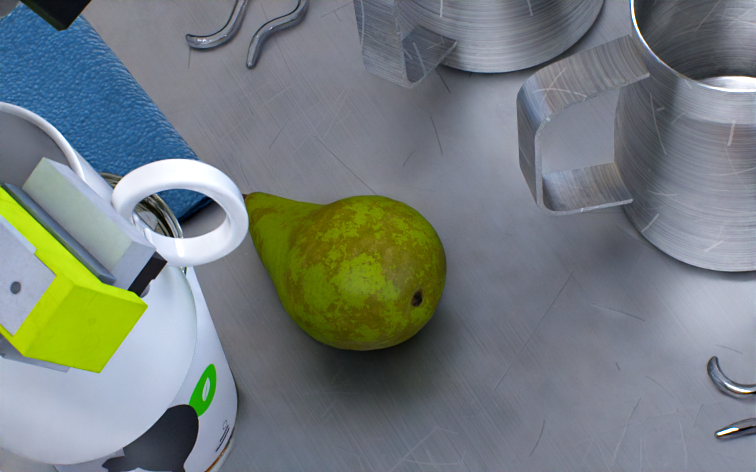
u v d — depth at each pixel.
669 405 0.804
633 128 0.797
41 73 0.907
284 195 0.870
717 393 0.804
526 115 0.770
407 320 0.797
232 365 0.833
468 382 0.818
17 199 0.553
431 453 0.805
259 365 0.832
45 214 0.555
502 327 0.828
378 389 0.821
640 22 0.794
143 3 0.929
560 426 0.804
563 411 0.807
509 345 0.824
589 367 0.816
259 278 0.852
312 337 0.808
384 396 0.819
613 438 0.799
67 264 0.522
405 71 0.837
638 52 0.763
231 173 0.879
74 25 0.914
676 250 0.826
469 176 0.865
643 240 0.841
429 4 0.861
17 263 0.519
